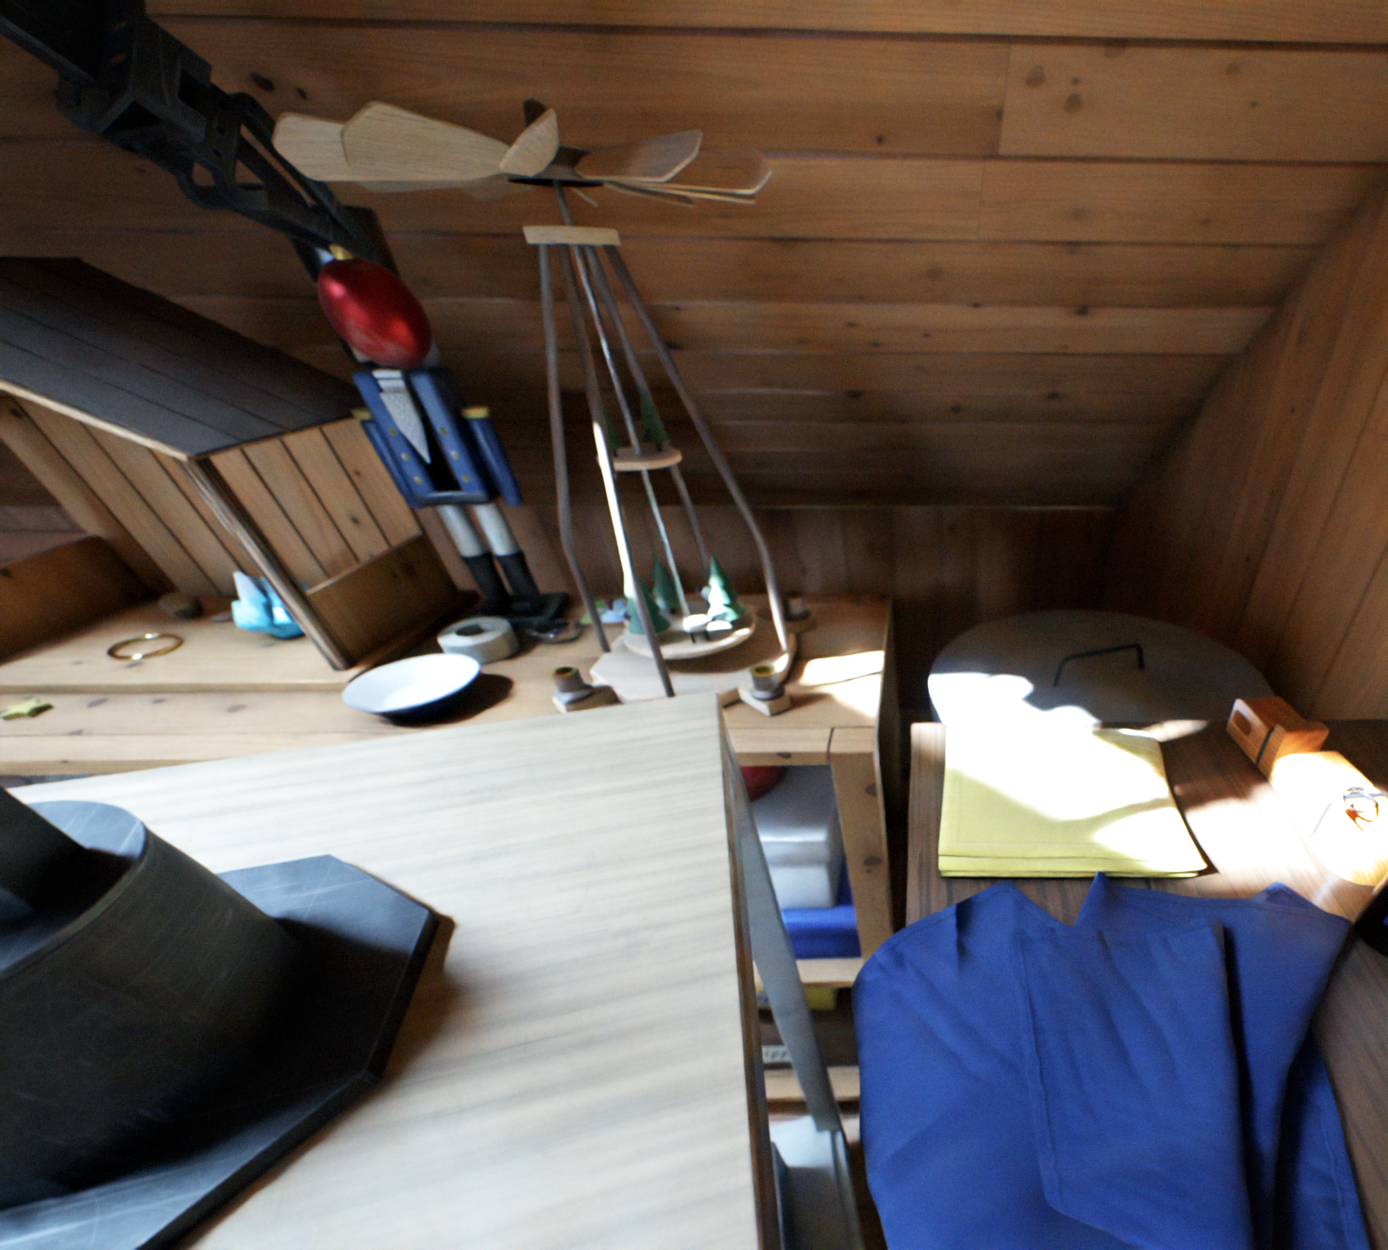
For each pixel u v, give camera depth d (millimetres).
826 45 454
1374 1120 267
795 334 781
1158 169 558
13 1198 194
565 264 418
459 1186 210
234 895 240
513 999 264
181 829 341
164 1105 213
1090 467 1181
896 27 443
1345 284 618
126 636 662
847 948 791
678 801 363
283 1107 220
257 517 689
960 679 713
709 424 1004
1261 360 778
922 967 319
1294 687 719
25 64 461
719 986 270
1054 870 364
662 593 620
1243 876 374
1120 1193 221
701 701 447
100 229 612
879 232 624
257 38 446
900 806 1004
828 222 611
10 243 625
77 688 592
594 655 666
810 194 579
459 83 478
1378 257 573
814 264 665
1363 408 596
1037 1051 275
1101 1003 295
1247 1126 250
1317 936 323
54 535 1348
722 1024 256
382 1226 201
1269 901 353
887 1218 228
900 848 962
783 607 765
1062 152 540
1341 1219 235
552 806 359
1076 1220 225
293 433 542
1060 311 744
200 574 728
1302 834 402
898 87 485
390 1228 201
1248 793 434
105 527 690
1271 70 475
